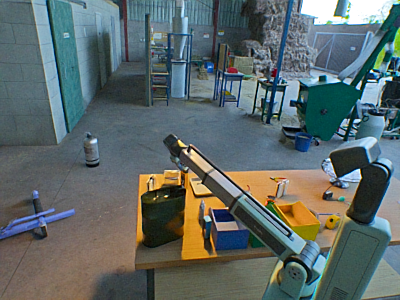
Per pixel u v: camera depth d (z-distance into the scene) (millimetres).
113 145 4248
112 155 3922
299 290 985
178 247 1255
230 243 1244
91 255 2211
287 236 1045
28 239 2328
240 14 13636
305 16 11729
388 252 2454
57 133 4118
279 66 5212
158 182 1770
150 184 1585
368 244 674
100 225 2547
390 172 610
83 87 5790
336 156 650
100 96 7042
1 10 3266
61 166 3533
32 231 2419
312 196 1728
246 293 1741
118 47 12602
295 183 1868
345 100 4457
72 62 4786
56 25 3978
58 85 4194
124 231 2493
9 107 3765
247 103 7319
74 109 4872
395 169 4070
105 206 2817
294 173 2003
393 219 1556
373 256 679
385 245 657
